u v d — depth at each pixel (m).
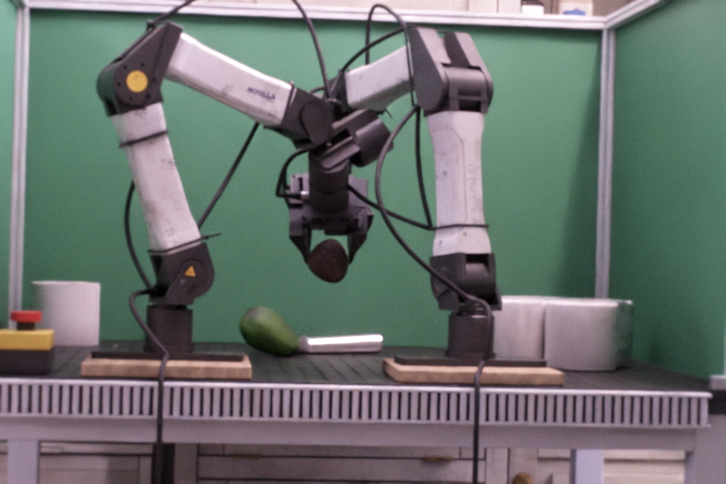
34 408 2.206
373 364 2.623
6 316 2.982
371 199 3.079
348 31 3.074
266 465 3.164
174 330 2.340
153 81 2.308
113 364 2.256
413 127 3.085
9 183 2.974
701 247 2.528
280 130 2.446
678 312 2.641
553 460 3.218
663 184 2.747
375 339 2.839
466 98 2.416
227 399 2.227
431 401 2.251
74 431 2.250
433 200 3.089
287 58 3.065
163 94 3.046
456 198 2.401
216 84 2.366
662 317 2.732
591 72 3.112
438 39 2.450
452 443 2.293
